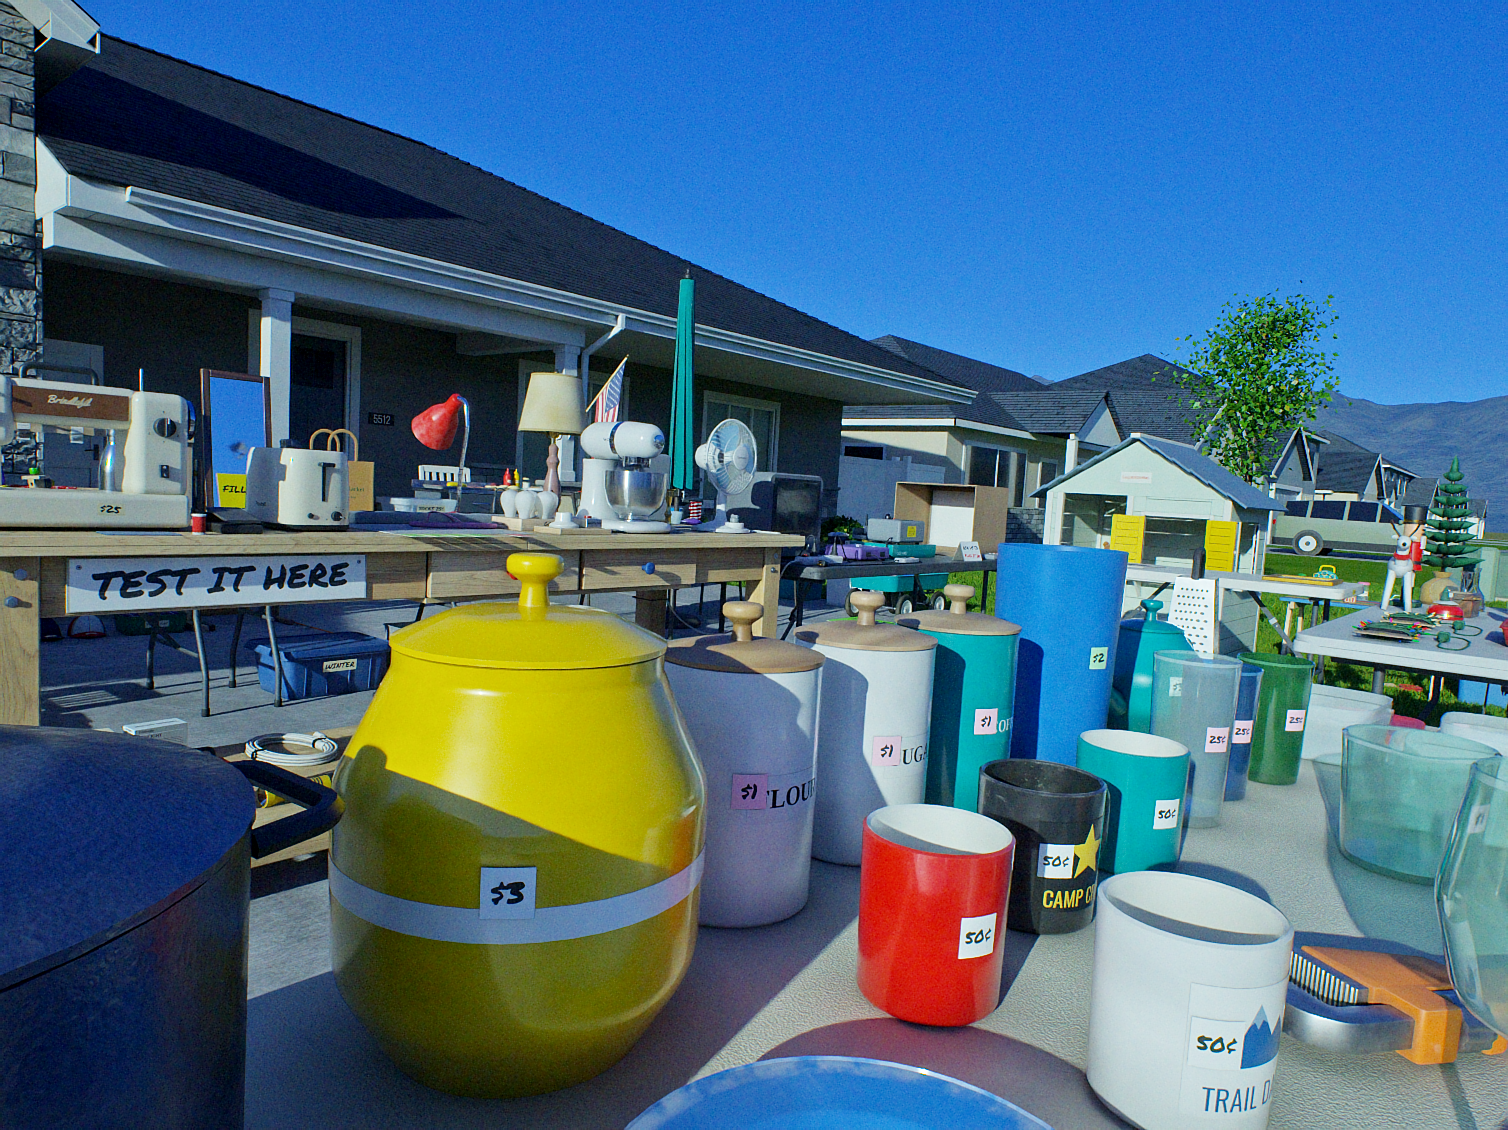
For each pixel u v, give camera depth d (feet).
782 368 46.398
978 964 1.671
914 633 2.464
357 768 1.406
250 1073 1.447
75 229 23.700
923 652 2.385
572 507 19.598
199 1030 0.820
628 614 24.450
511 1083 1.397
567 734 1.368
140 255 24.804
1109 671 3.245
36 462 24.732
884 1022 1.688
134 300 30.998
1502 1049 1.691
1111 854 2.424
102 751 0.995
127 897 0.738
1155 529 23.748
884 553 13.782
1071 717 3.196
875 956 1.715
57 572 5.994
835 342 50.444
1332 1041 1.608
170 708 12.811
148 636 17.775
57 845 0.770
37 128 24.509
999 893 1.680
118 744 1.053
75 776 0.893
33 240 24.190
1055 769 2.264
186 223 24.539
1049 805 2.024
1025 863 2.050
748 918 2.004
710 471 11.132
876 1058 1.579
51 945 0.666
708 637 2.157
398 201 35.582
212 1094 0.853
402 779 1.345
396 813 1.328
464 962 1.314
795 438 57.704
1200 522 23.071
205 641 17.611
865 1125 1.297
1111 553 3.160
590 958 1.359
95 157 24.337
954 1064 1.575
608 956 1.375
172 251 25.348
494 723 1.350
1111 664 3.251
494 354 41.373
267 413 19.906
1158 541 23.710
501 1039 1.332
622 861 1.370
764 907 2.014
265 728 12.117
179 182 25.501
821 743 2.385
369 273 28.519
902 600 25.088
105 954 0.702
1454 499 11.409
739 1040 1.608
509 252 35.655
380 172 39.494
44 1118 0.668
